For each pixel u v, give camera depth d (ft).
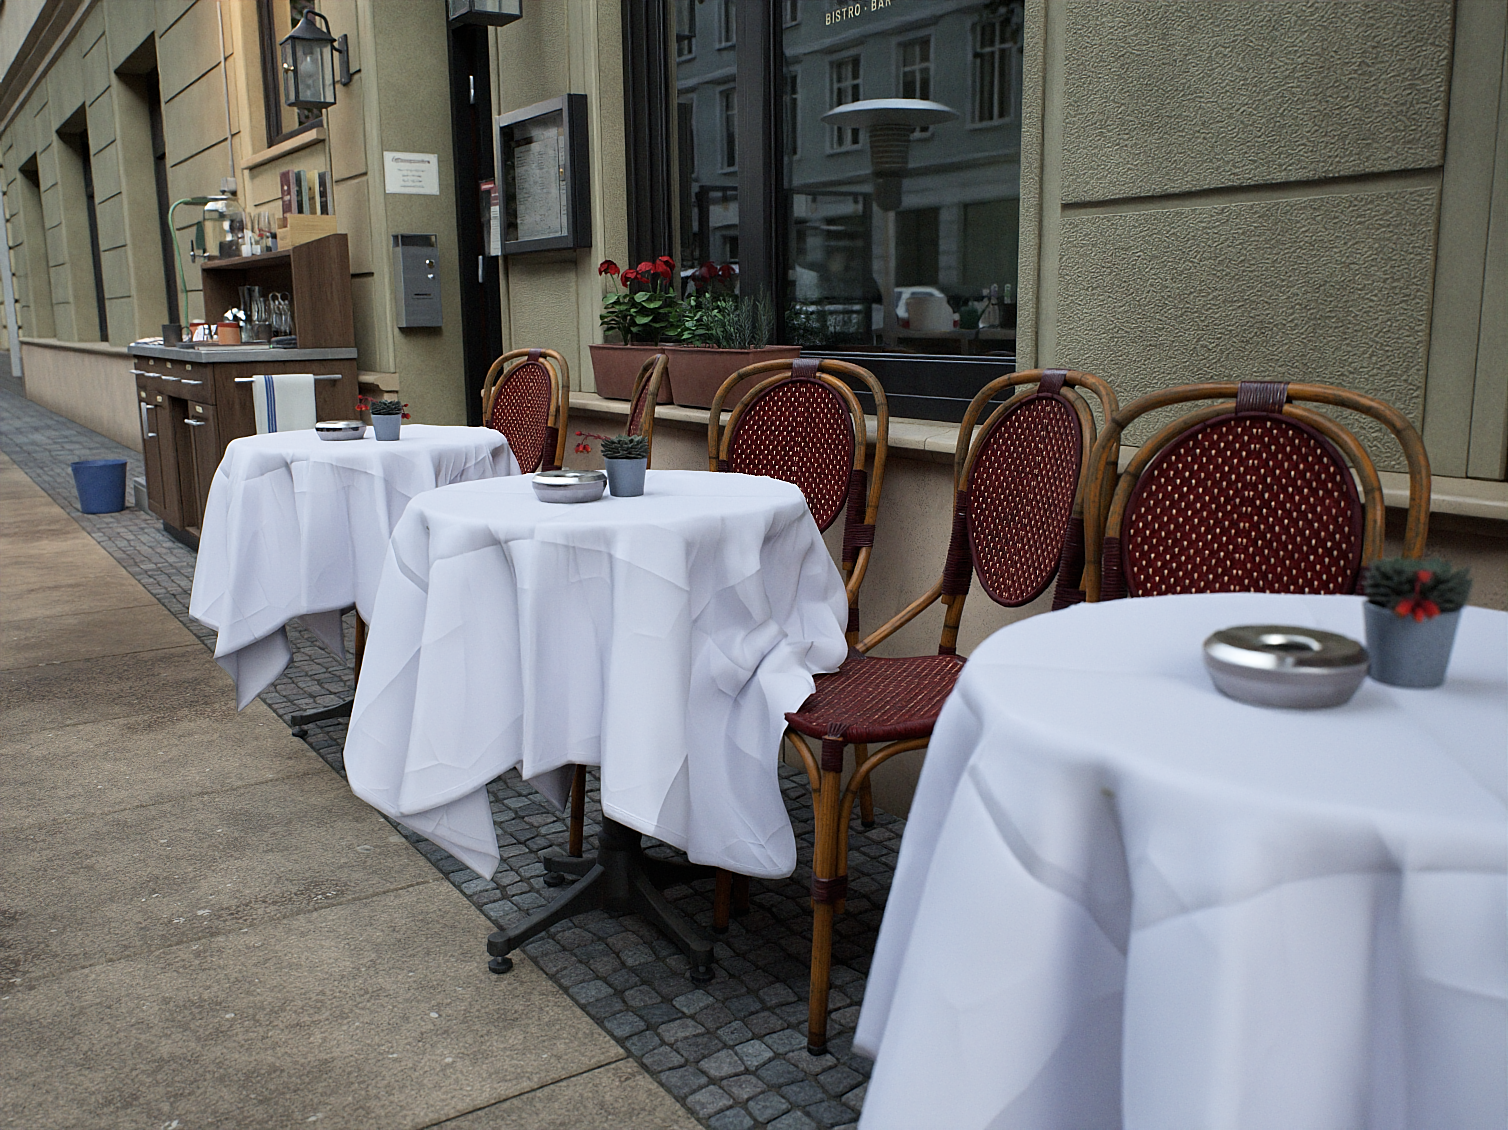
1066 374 6.630
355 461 9.355
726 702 6.516
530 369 12.152
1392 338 5.763
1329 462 5.173
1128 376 7.001
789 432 8.680
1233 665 3.135
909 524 8.511
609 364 11.530
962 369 8.554
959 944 3.069
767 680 6.352
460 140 16.957
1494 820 2.410
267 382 16.511
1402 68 5.593
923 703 6.376
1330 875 2.516
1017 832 2.973
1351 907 2.528
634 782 5.897
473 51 16.771
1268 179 6.180
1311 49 5.928
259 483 9.561
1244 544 5.417
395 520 9.587
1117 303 7.008
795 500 6.642
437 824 6.387
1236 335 6.420
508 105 13.104
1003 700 3.174
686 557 6.085
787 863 6.402
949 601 7.293
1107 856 2.914
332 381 17.186
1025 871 2.960
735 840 6.472
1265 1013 2.570
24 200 52.125
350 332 17.218
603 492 6.769
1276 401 5.347
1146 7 6.643
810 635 6.890
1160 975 2.624
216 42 22.732
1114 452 6.103
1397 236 5.693
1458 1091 2.384
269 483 9.547
